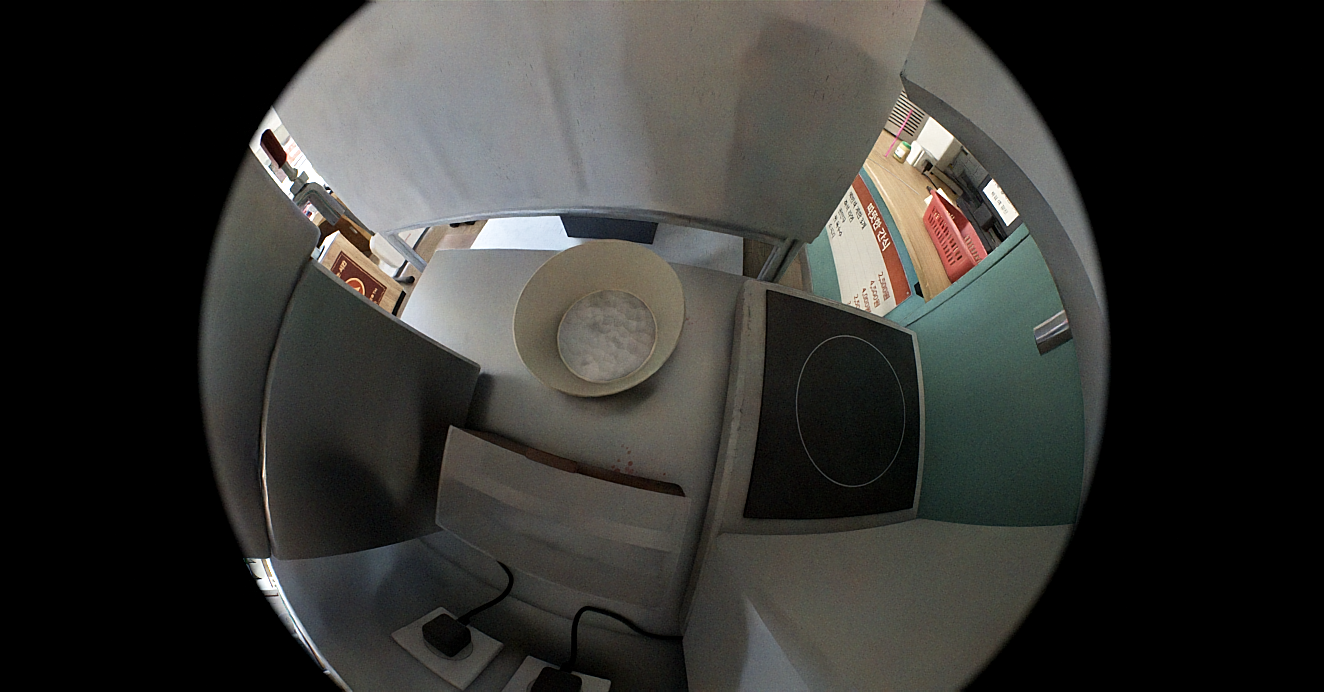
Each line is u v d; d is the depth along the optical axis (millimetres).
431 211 491
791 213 393
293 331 53
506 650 113
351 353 111
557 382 249
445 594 150
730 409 251
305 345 65
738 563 132
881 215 630
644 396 300
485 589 199
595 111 276
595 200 472
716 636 100
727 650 79
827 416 224
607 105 265
